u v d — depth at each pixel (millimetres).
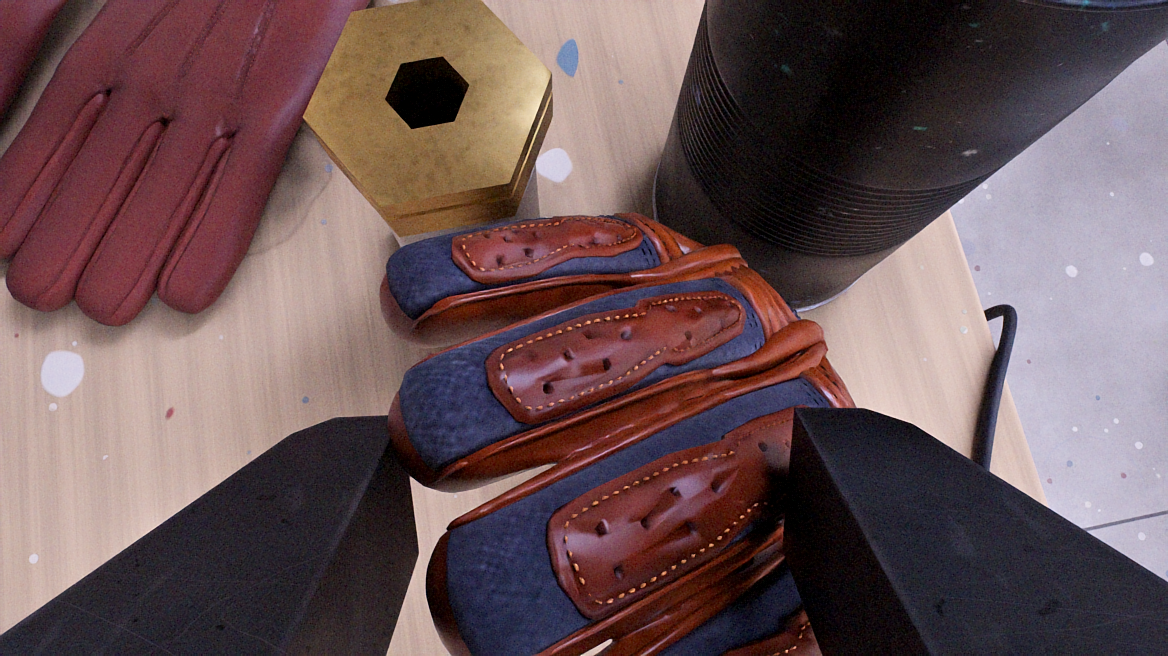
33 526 296
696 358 124
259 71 313
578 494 97
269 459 102
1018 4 125
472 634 87
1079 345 1232
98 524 297
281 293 318
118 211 308
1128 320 1242
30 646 71
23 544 295
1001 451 303
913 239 323
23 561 293
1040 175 1301
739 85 193
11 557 294
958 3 129
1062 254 1268
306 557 81
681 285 139
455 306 123
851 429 103
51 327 315
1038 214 1285
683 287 138
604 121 336
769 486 110
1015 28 130
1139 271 1261
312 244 323
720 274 152
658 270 152
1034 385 1217
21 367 311
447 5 195
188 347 313
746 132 204
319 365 311
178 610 75
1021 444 303
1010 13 127
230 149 308
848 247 237
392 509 106
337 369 311
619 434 115
